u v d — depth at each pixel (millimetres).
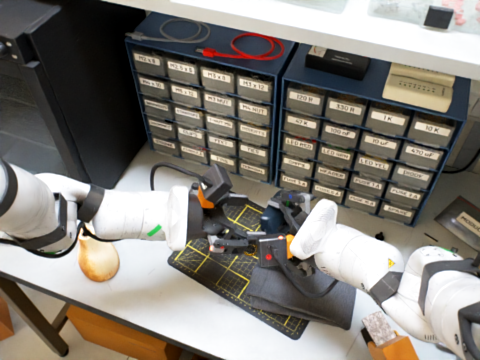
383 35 565
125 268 886
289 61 852
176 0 620
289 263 754
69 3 718
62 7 706
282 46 837
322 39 578
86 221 633
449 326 385
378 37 562
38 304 1746
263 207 978
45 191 509
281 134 902
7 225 462
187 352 1629
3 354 1624
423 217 965
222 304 839
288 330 804
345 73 778
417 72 754
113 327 1459
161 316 824
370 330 763
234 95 863
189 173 637
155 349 1441
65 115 783
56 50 719
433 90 721
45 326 1442
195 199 693
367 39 559
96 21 793
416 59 552
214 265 888
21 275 877
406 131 797
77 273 879
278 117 897
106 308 834
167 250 912
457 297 393
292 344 791
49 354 1624
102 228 619
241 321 818
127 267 888
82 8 749
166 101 998
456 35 565
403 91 726
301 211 739
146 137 1087
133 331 1450
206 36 857
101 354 1624
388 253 565
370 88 767
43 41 688
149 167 1055
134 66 914
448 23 557
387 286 535
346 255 593
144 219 640
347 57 781
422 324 487
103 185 963
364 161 860
